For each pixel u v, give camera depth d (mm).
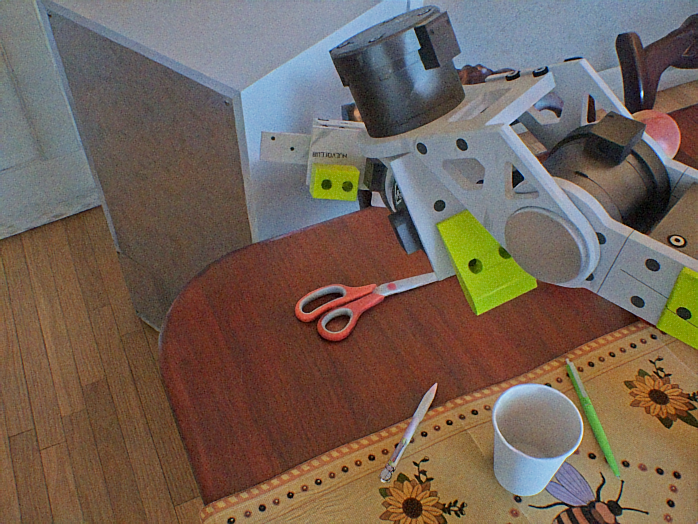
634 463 744
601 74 2374
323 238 971
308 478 735
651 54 1174
